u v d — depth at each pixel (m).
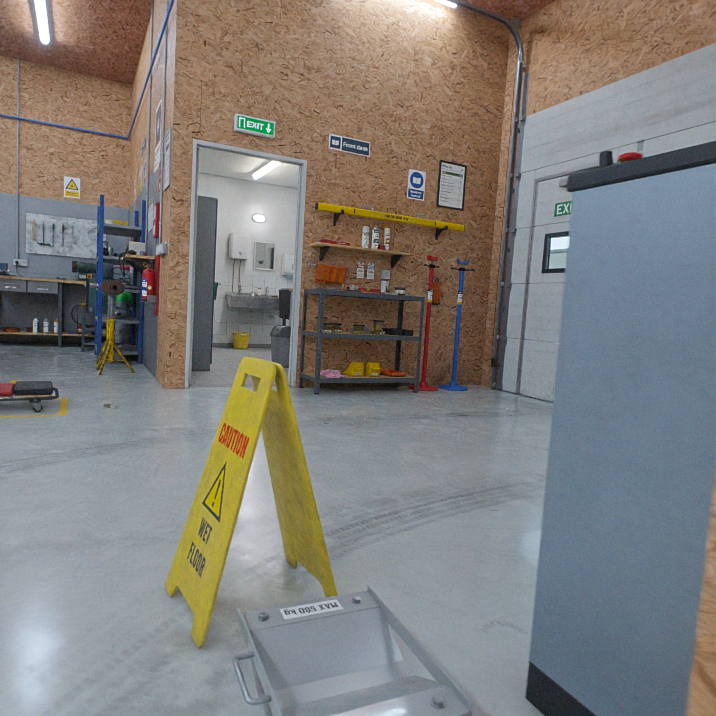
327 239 4.810
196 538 1.329
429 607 1.395
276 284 9.118
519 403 4.851
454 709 0.888
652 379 0.851
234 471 1.260
